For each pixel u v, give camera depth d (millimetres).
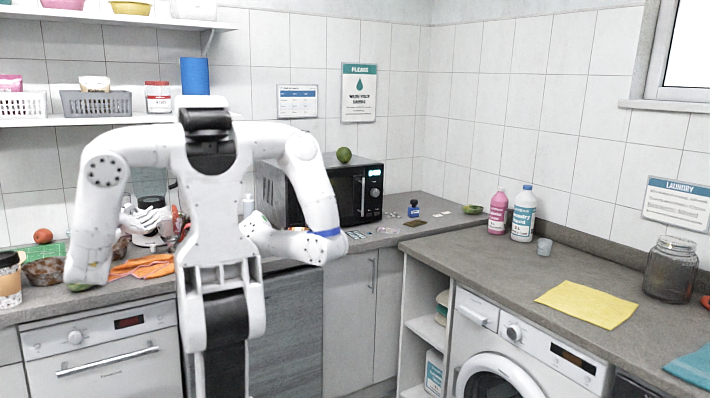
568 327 1378
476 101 2437
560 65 2008
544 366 1481
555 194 2101
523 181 2242
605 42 1834
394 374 2310
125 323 1540
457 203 2614
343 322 2058
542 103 2105
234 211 1163
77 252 1059
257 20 2134
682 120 1637
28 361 1420
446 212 2427
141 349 1545
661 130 1698
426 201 2638
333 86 2418
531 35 2113
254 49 2158
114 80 1887
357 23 2408
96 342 1506
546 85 2077
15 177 1787
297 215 1987
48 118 1625
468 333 1761
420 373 2291
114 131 1046
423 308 2194
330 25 2331
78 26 1782
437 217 2345
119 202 1067
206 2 1822
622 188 1842
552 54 2035
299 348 1889
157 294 1551
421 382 2310
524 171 2230
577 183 2003
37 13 1514
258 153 1182
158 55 1952
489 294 1616
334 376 2103
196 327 1126
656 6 1740
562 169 2057
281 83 2265
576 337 1345
